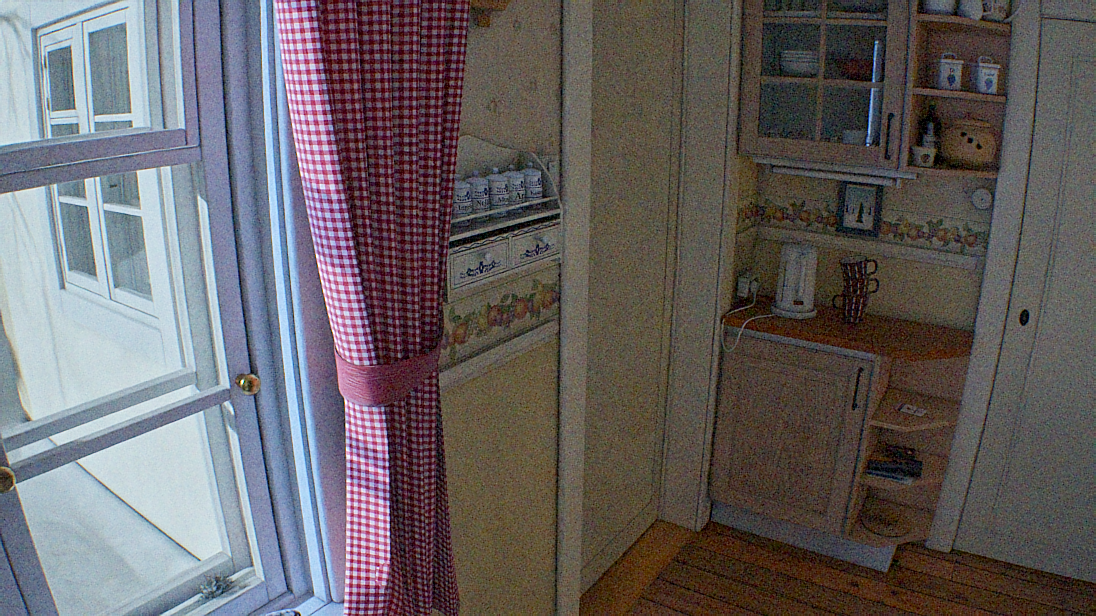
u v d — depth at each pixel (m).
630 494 2.631
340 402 1.151
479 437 1.517
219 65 0.953
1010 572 2.424
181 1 0.882
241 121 0.989
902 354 2.202
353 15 0.883
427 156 1.088
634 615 2.359
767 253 2.759
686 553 2.688
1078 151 2.033
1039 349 2.254
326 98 0.879
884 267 2.513
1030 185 2.154
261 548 1.161
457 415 1.443
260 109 0.983
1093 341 2.136
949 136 2.095
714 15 2.273
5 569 0.783
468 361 1.421
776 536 2.739
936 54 2.214
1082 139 2.016
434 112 1.068
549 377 1.705
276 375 1.118
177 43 0.900
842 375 2.357
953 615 2.239
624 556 2.666
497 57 1.349
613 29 1.980
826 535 2.615
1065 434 2.253
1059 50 1.987
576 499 1.883
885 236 2.484
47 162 0.780
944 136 2.120
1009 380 2.339
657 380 2.642
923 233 2.403
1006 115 2.115
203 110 0.947
